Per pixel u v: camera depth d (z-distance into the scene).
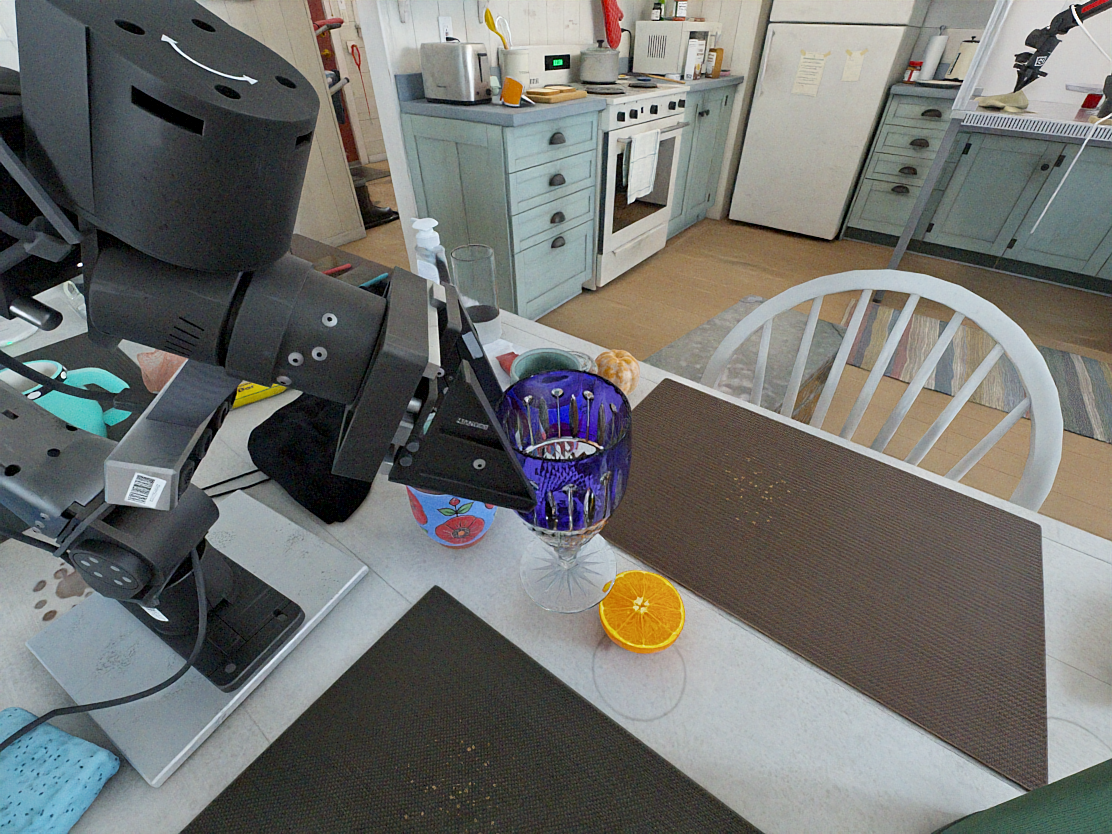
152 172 0.138
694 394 0.671
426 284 0.261
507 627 0.414
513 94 1.728
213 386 0.215
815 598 0.434
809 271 2.883
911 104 2.723
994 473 1.589
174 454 0.205
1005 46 2.337
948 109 2.641
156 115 0.128
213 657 0.370
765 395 1.336
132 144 0.133
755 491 0.533
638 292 2.636
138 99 0.135
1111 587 0.443
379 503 0.519
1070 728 0.352
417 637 0.404
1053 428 0.586
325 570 0.443
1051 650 0.398
